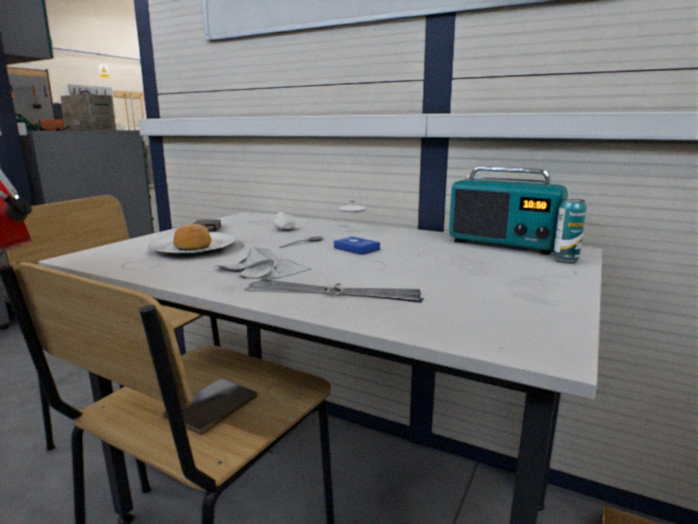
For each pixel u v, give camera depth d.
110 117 2.869
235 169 1.641
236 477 0.821
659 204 1.076
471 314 0.729
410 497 1.341
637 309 1.153
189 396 0.687
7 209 0.815
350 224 1.405
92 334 0.761
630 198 1.101
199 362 1.179
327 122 1.381
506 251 1.096
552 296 0.805
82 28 8.904
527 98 1.151
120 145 2.887
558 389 0.552
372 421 1.641
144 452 0.850
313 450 1.539
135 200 3.036
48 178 2.531
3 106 2.265
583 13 1.051
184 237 1.077
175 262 1.016
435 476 1.422
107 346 0.750
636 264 1.130
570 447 1.323
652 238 1.099
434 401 1.496
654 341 1.153
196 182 1.744
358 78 1.344
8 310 2.716
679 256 1.082
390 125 1.293
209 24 1.525
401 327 0.683
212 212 1.744
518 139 1.185
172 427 0.687
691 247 1.067
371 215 1.436
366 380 1.604
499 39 1.146
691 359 1.123
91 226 1.558
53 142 2.528
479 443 1.458
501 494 1.349
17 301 0.823
